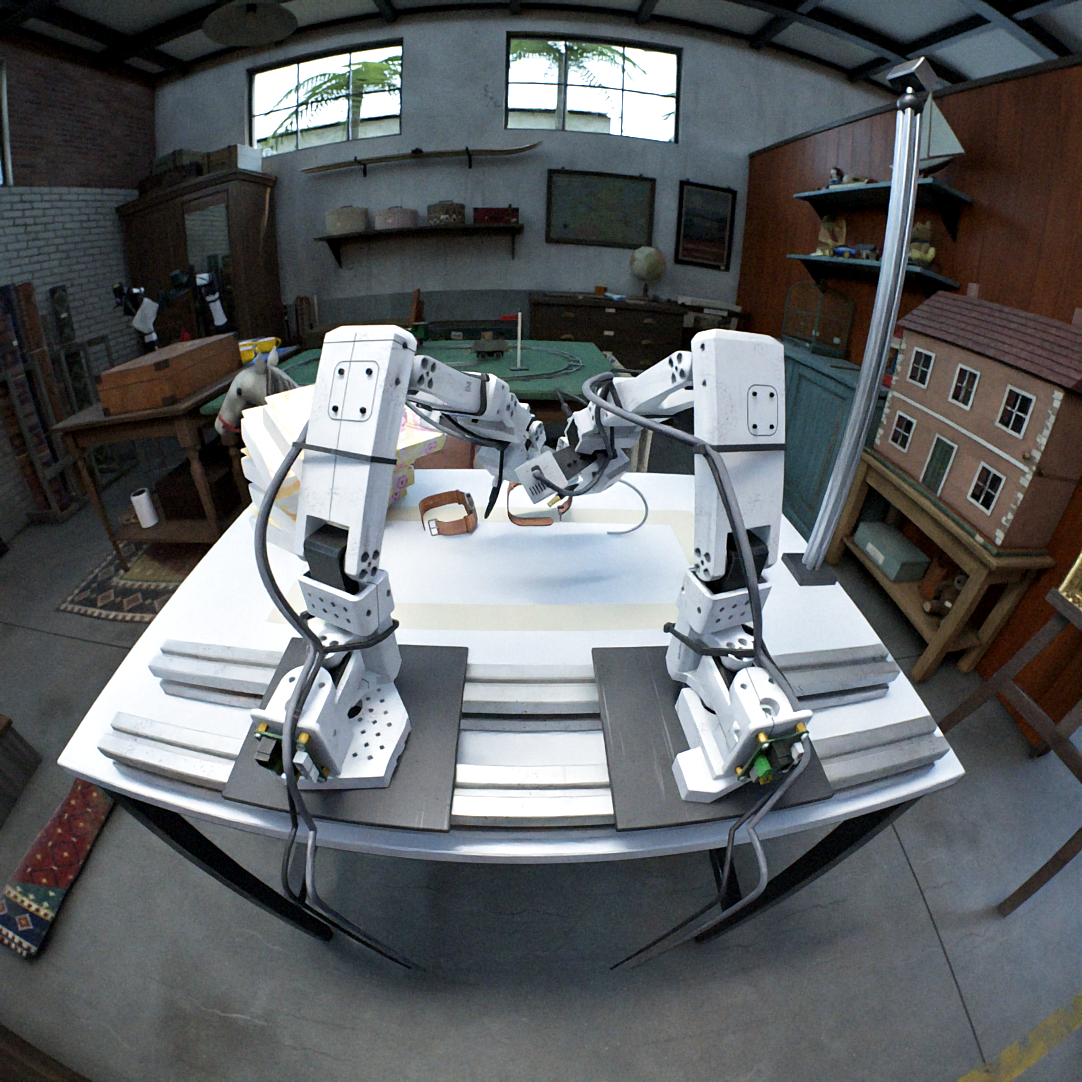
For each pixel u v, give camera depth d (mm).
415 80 2428
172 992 501
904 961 566
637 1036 553
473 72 2418
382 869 850
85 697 1090
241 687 334
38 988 375
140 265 2539
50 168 1509
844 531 1777
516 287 3435
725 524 247
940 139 1004
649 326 2967
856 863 802
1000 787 864
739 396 230
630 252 3267
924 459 1294
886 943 615
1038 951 446
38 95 1143
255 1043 468
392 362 229
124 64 1631
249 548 560
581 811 261
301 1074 439
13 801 704
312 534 256
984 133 852
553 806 264
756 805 225
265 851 837
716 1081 453
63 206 1747
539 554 568
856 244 1848
